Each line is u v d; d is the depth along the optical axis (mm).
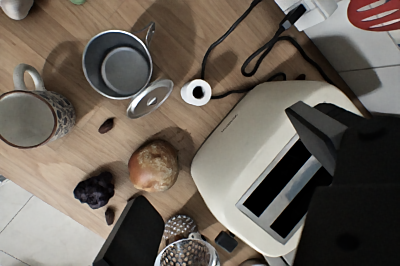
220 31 439
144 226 99
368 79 450
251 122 346
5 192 1188
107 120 417
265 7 449
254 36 454
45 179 420
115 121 428
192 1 421
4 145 397
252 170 288
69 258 1311
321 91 290
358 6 268
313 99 289
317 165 305
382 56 383
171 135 453
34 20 377
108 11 396
